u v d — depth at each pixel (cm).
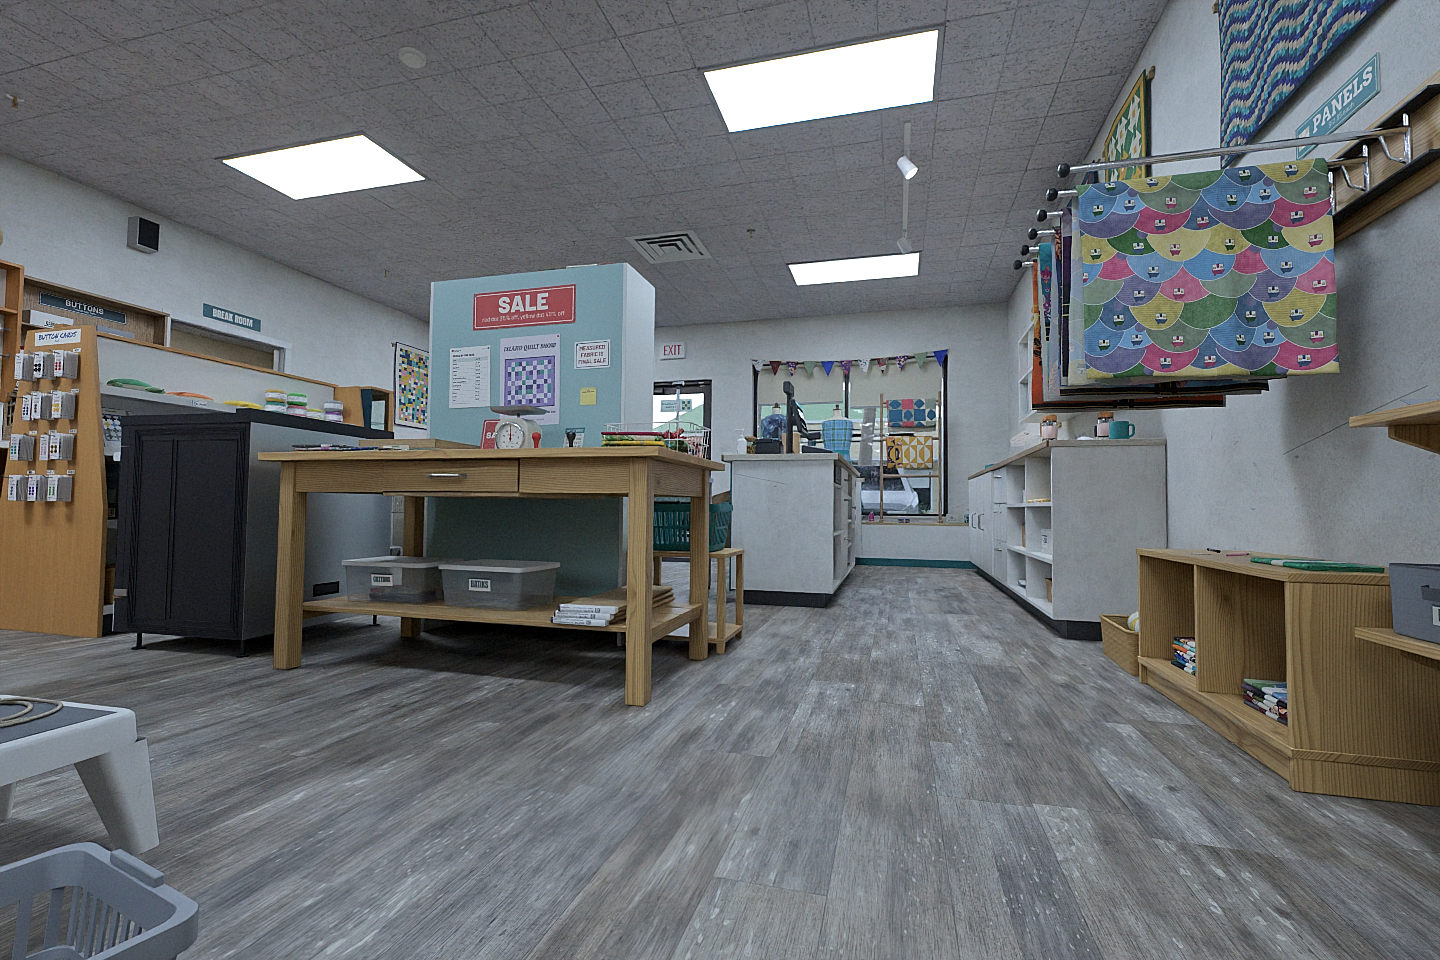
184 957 82.2
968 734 167.3
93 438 278.8
